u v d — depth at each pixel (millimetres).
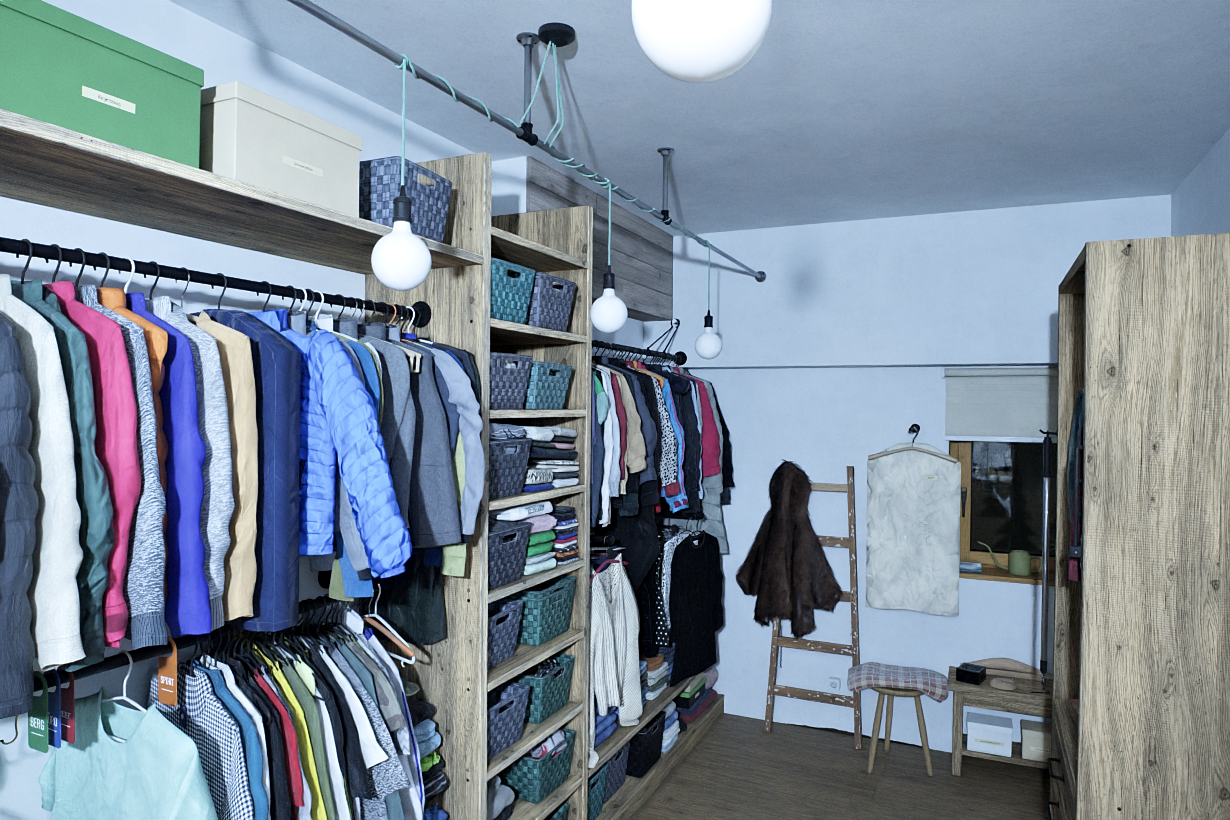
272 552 1686
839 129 2813
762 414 4572
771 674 4384
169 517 1510
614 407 3222
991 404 4035
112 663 1573
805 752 4127
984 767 3950
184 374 1511
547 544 2779
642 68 2322
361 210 2114
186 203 1655
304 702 1874
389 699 1993
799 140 2936
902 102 2552
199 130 1554
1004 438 4001
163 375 1506
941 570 4016
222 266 2086
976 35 2080
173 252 1956
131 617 1421
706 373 4720
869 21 2016
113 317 1452
